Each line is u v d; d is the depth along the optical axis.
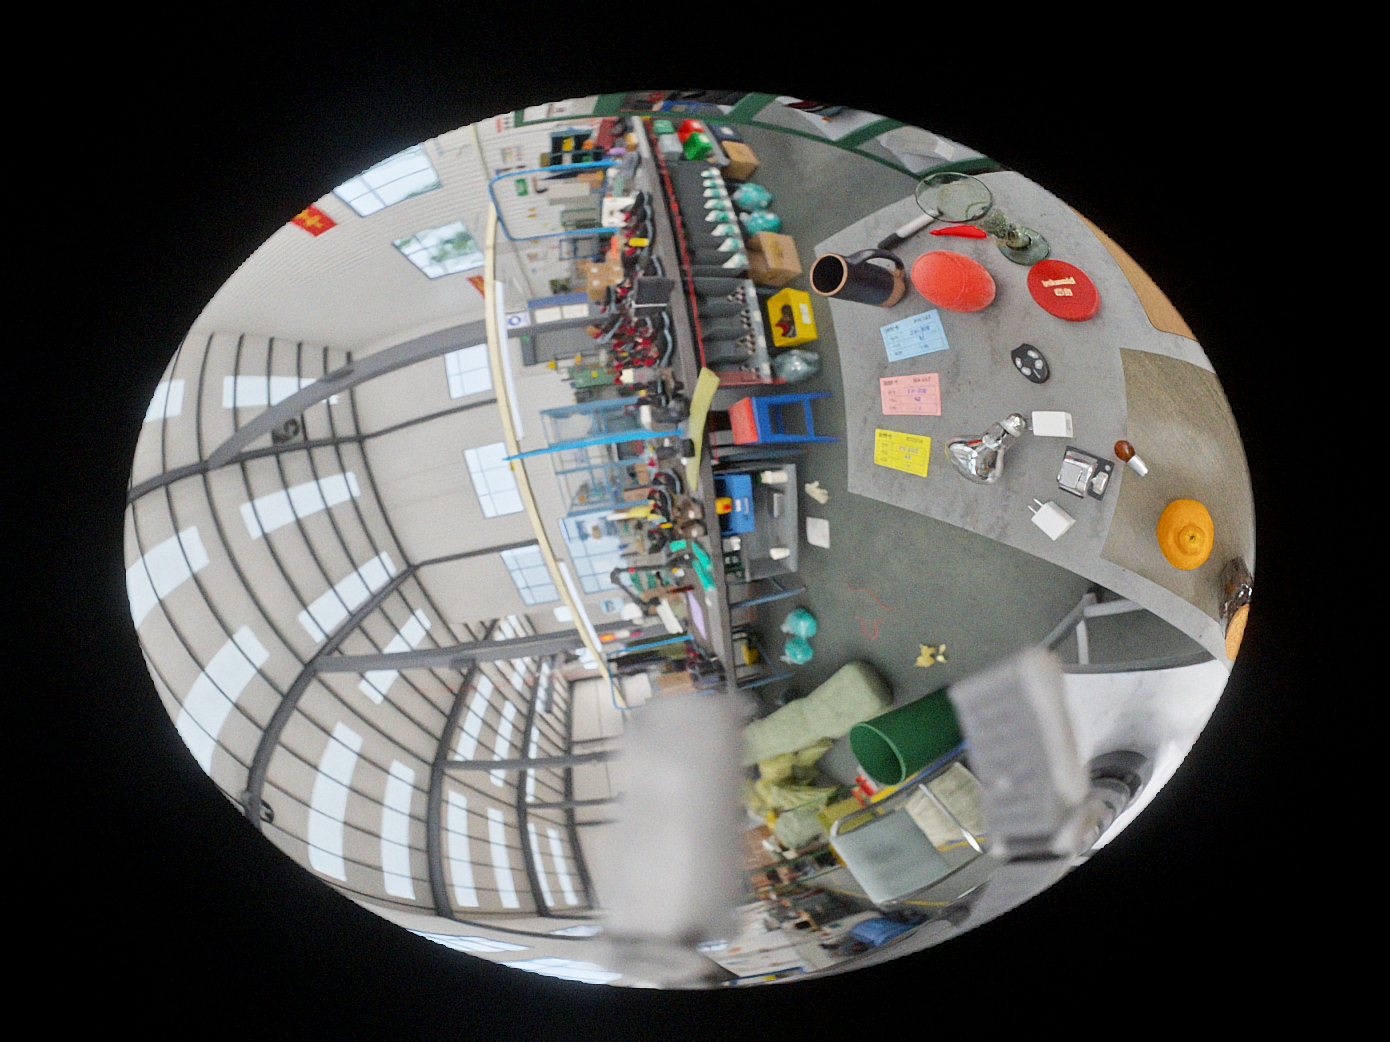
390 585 8.481
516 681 15.984
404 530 9.656
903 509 1.307
